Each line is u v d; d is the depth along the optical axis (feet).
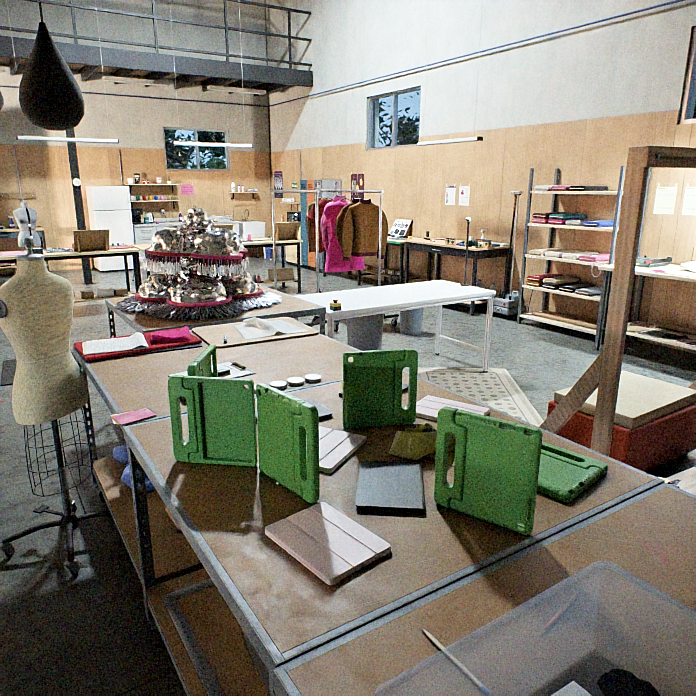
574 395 9.991
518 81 24.330
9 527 9.809
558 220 21.838
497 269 26.783
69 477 11.478
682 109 19.133
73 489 11.027
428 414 6.746
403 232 31.530
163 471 5.520
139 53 32.173
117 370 8.512
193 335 10.475
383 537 4.488
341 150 36.318
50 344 8.281
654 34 19.421
